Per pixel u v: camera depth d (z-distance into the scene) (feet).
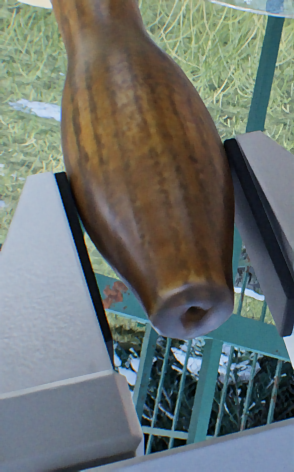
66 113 0.585
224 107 13.045
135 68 0.580
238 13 10.048
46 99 13.732
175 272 0.510
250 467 0.408
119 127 0.549
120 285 3.638
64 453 0.434
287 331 0.560
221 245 0.530
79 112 0.571
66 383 0.453
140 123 0.548
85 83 0.582
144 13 10.325
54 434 0.438
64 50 11.459
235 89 11.630
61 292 0.506
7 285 0.507
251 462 0.409
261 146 0.588
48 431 0.439
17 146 16.344
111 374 0.458
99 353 0.481
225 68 11.539
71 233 0.545
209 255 0.520
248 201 0.569
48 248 0.526
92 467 0.443
